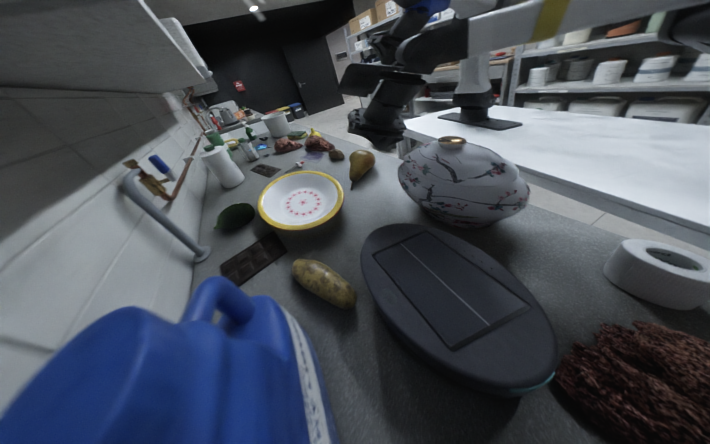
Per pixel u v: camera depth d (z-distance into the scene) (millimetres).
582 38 1133
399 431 151
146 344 75
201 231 450
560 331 176
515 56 1363
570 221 261
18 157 202
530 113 541
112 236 250
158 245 316
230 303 160
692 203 235
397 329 164
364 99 2175
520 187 232
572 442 131
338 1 2949
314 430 126
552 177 328
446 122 630
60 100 300
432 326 158
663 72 991
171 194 406
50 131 256
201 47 3404
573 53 1370
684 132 339
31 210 187
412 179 294
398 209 358
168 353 81
